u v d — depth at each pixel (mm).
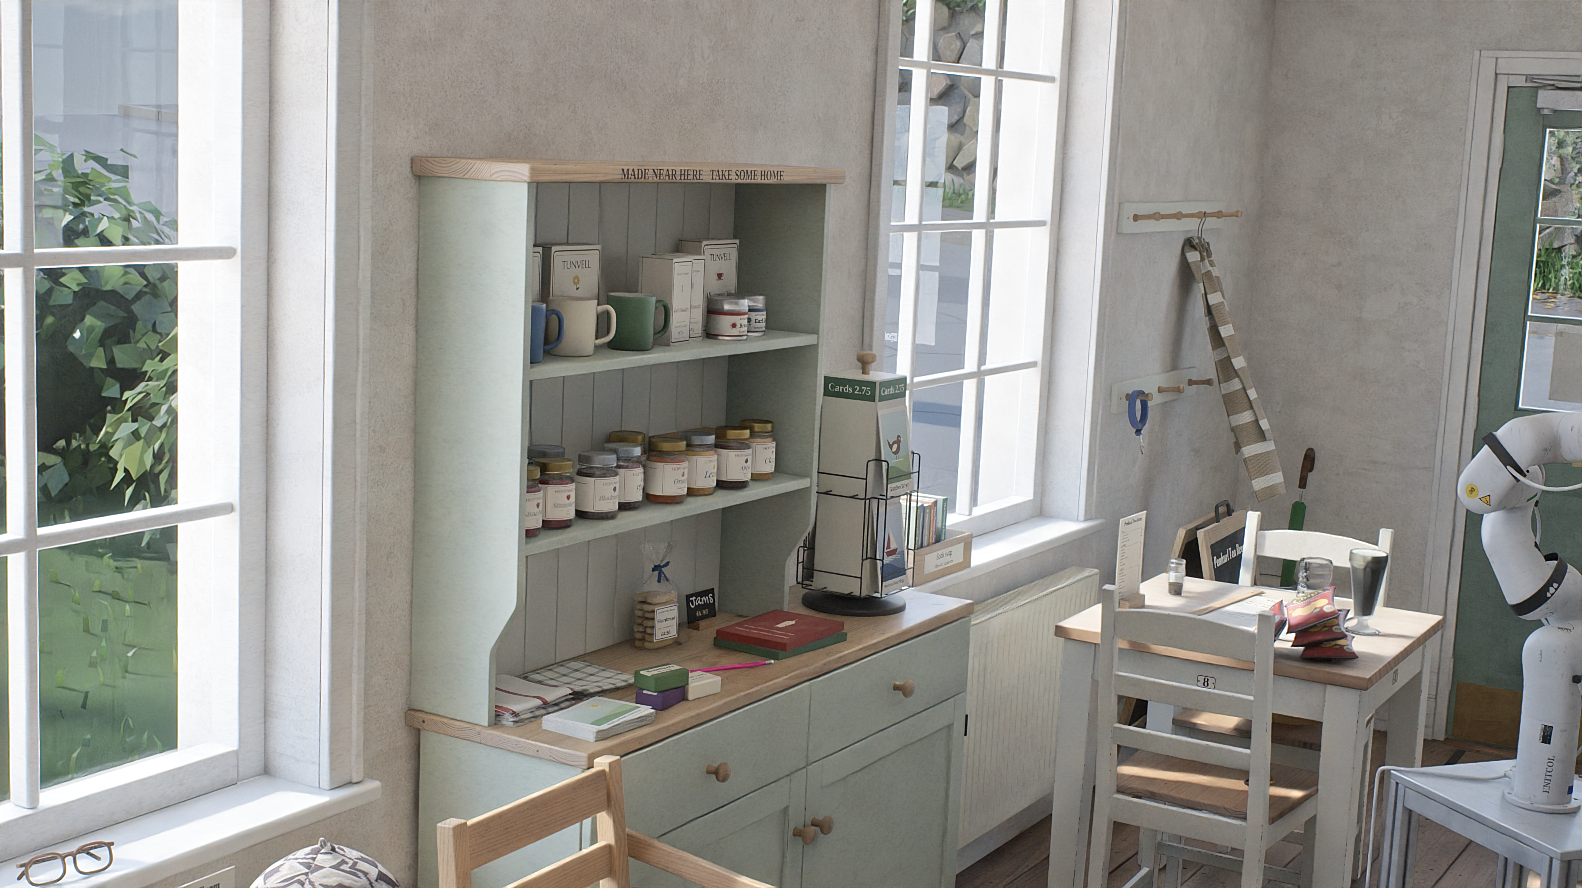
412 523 3177
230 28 2917
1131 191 5593
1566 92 5994
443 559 3151
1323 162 6434
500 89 3238
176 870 2766
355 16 2913
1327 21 6381
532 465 3171
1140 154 5618
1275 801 4309
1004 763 5000
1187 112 5894
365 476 3031
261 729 3100
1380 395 6419
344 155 2926
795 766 3583
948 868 4194
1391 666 4377
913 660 3940
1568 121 6049
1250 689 4359
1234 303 6452
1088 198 5417
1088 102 5388
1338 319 6462
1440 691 6419
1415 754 4788
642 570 3723
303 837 3047
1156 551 6099
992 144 5086
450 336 3097
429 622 3179
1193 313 6136
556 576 3498
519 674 3440
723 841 3415
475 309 3066
